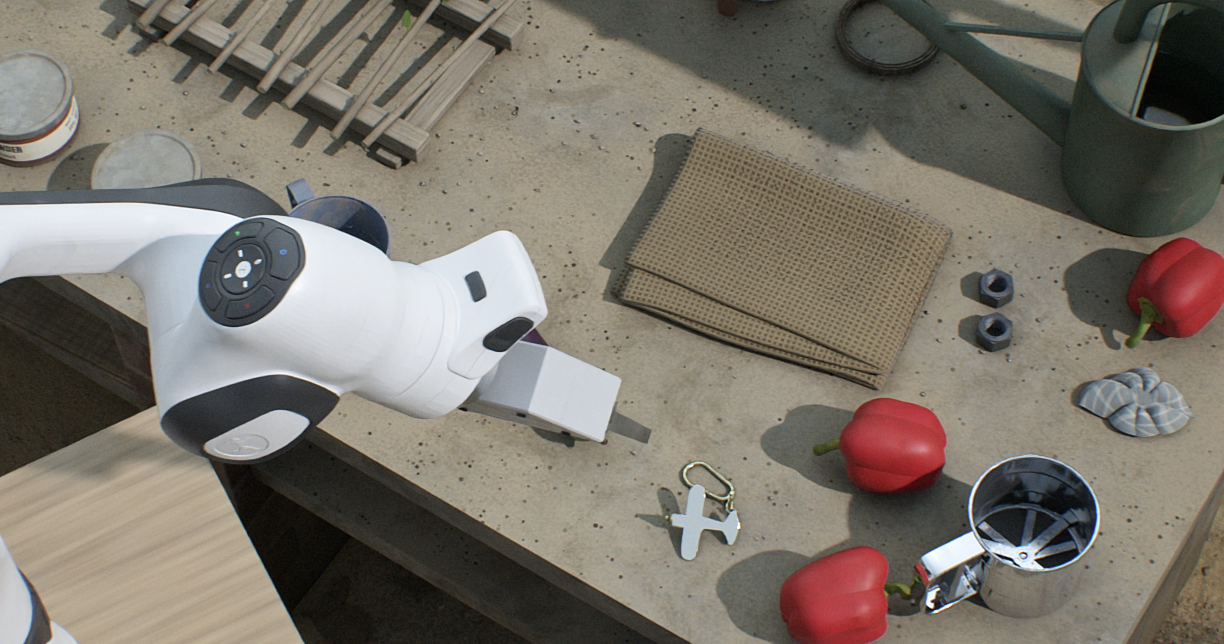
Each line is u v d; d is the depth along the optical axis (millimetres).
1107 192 2164
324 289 1447
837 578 1955
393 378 1514
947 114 2281
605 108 2301
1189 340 2140
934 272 2182
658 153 2271
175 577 2034
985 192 2232
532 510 2081
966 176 2243
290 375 1486
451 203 2251
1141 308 2132
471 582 2533
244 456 1538
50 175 2288
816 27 2341
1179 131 2063
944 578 1999
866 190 2239
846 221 2192
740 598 2028
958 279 2184
